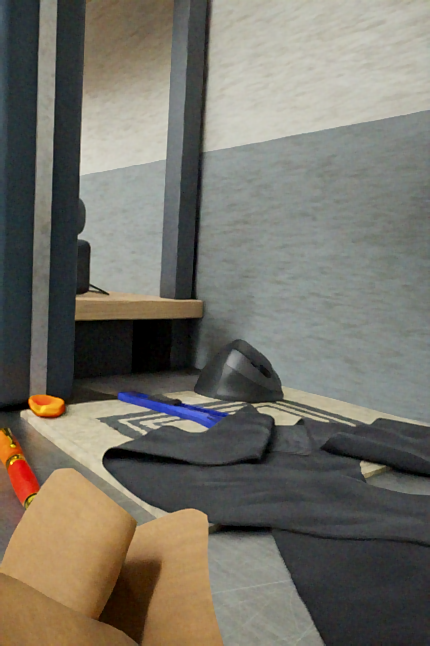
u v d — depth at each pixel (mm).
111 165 1030
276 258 746
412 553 250
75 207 506
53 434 406
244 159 784
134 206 980
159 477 326
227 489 314
